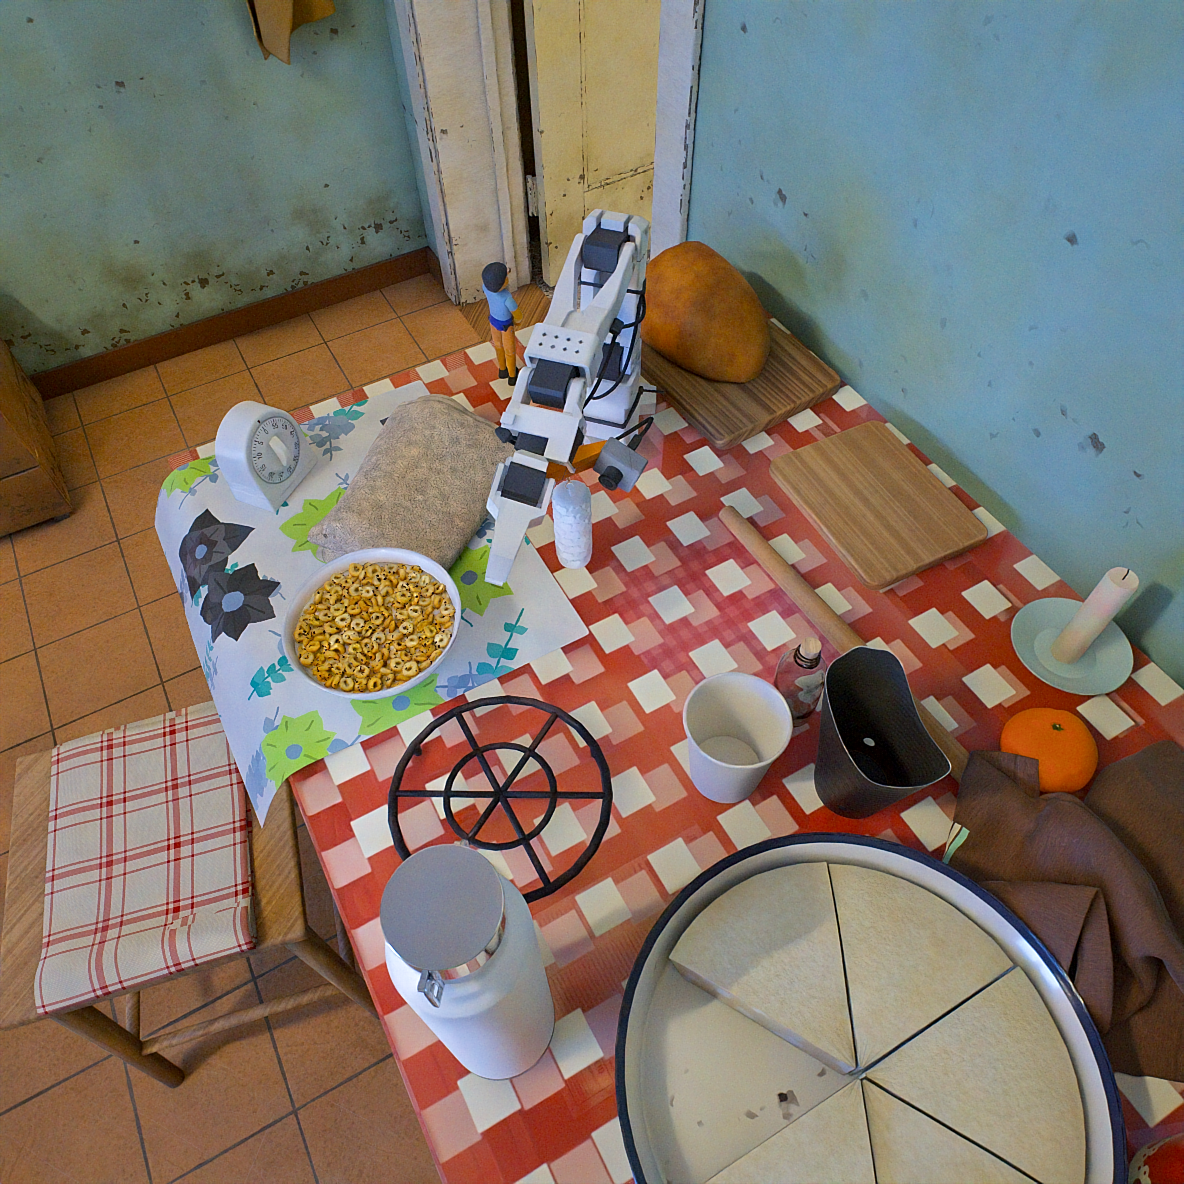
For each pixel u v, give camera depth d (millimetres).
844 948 601
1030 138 696
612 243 715
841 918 614
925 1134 539
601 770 703
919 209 824
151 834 1017
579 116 2024
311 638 740
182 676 1672
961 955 600
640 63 2018
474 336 2240
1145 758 695
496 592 829
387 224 2257
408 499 827
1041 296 746
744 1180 527
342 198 2151
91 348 2112
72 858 1002
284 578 844
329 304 2325
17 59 1657
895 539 838
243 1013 1167
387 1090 1261
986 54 700
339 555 841
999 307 789
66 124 1767
